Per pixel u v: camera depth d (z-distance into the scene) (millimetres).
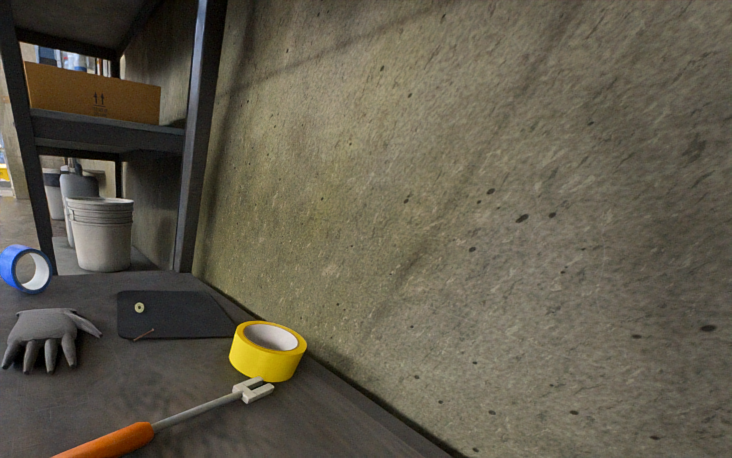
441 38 273
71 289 610
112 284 655
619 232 203
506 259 256
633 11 186
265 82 485
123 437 244
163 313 520
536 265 241
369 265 371
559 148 221
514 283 254
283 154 474
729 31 162
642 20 184
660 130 184
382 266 356
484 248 268
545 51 220
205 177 715
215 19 486
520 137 238
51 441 264
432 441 334
